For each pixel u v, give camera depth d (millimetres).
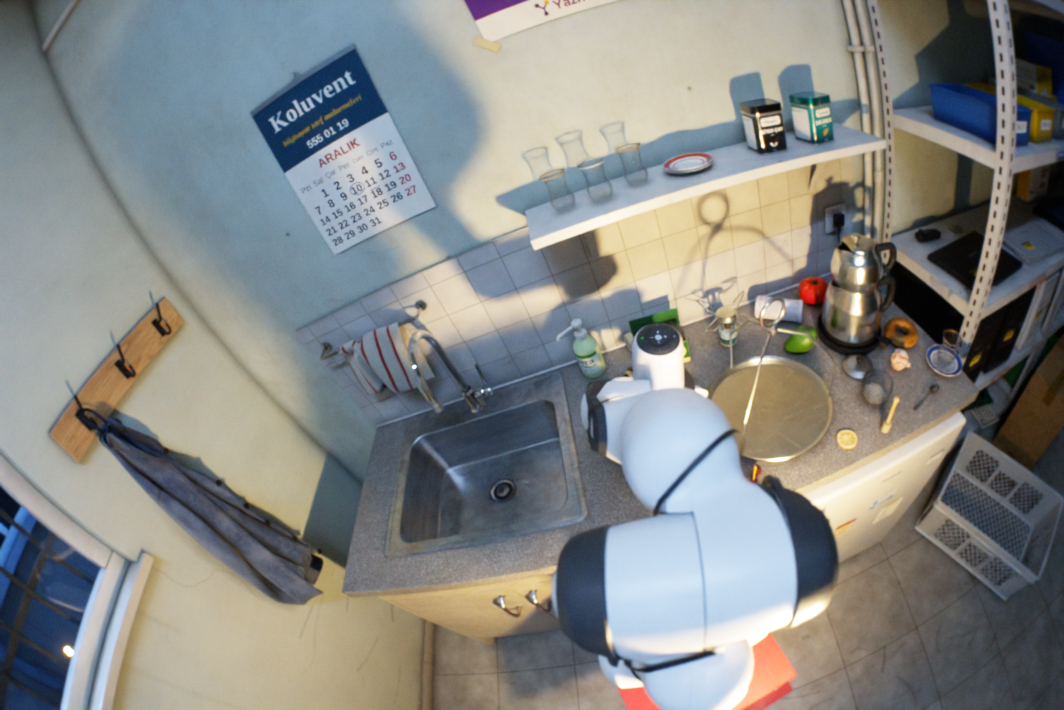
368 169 832
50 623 809
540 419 1207
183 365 936
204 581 753
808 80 687
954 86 482
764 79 703
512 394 1220
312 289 1025
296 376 1219
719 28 634
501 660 1402
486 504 1167
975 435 919
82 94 505
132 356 749
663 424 294
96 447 592
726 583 209
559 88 746
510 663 1381
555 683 1258
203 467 904
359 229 926
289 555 917
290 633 932
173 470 702
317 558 1080
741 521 235
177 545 724
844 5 511
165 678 494
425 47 669
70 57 410
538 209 899
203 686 575
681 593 216
